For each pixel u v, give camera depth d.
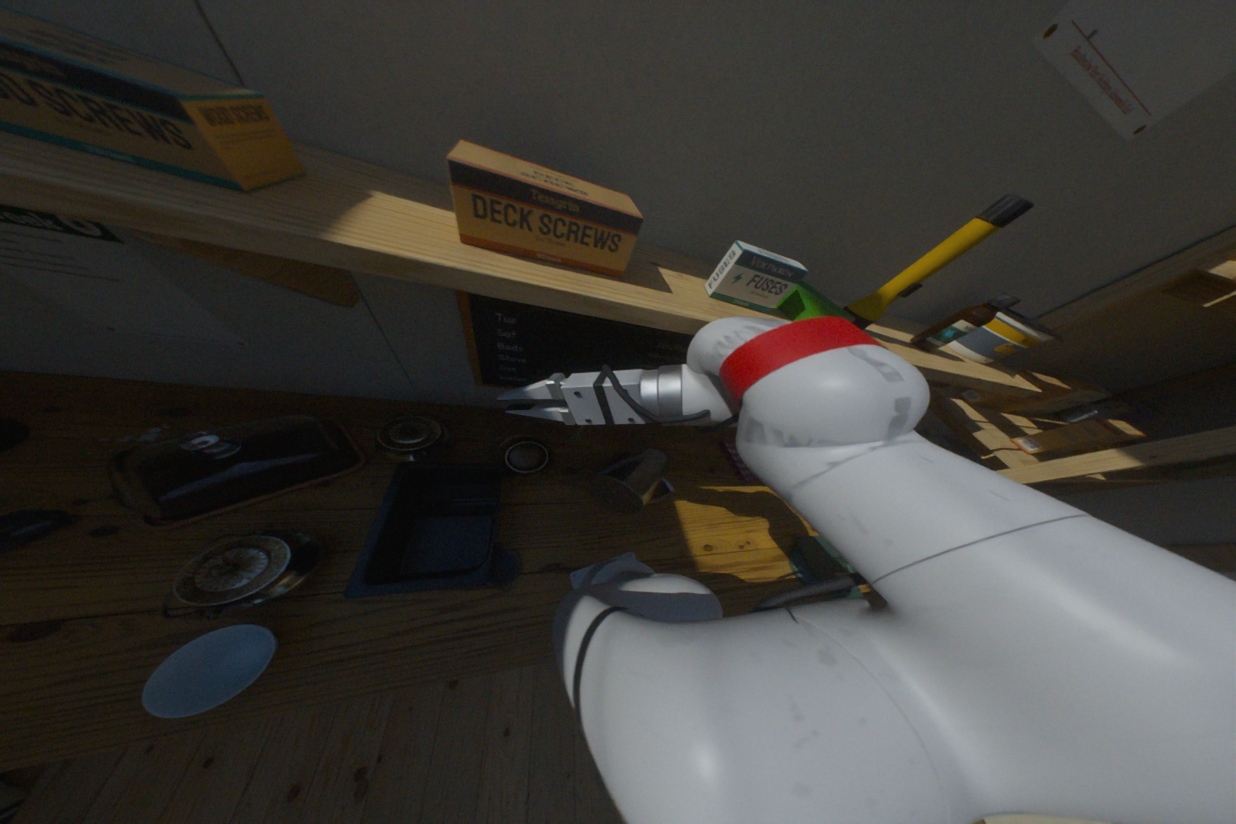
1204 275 0.415
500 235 0.207
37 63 0.125
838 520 0.125
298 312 0.393
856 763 0.081
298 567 0.354
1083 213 0.352
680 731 0.086
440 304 0.399
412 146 0.248
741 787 0.075
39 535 0.350
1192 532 0.821
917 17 0.207
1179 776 0.062
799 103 0.243
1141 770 0.066
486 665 0.391
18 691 0.283
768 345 0.149
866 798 0.077
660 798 0.080
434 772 0.815
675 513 0.630
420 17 0.190
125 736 0.285
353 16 0.188
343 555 0.421
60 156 0.145
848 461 0.129
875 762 0.083
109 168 0.150
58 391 0.446
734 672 0.098
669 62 0.217
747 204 0.312
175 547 0.377
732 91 0.233
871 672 0.104
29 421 0.414
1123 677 0.066
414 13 0.189
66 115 0.140
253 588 0.320
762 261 0.253
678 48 0.211
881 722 0.091
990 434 0.577
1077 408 0.772
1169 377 0.829
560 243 0.218
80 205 0.143
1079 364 0.712
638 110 0.239
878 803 0.077
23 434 0.399
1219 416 0.803
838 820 0.073
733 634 0.117
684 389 0.234
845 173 0.293
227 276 0.339
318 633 0.365
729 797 0.074
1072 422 0.786
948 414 0.654
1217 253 0.391
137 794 0.674
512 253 0.221
